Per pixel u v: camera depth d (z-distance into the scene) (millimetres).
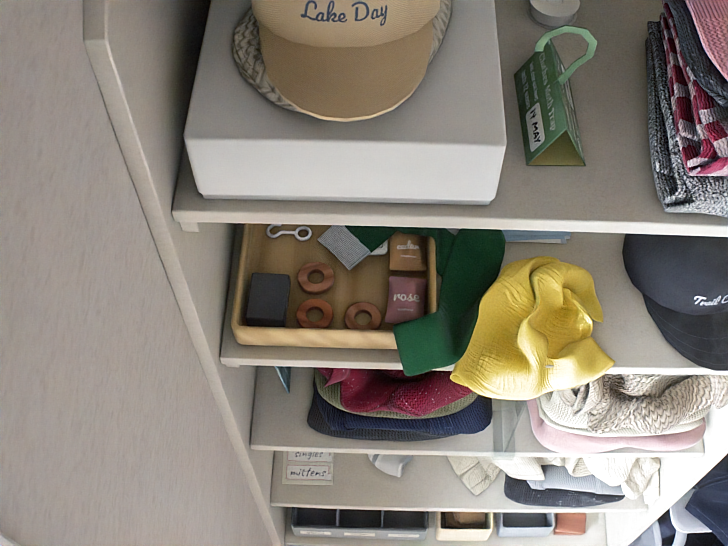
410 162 787
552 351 1128
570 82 931
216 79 807
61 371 607
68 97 603
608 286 1180
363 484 1717
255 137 769
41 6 540
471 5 859
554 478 1633
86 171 650
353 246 1189
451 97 793
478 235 1209
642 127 898
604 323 1150
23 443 537
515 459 1607
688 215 840
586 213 841
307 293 1169
